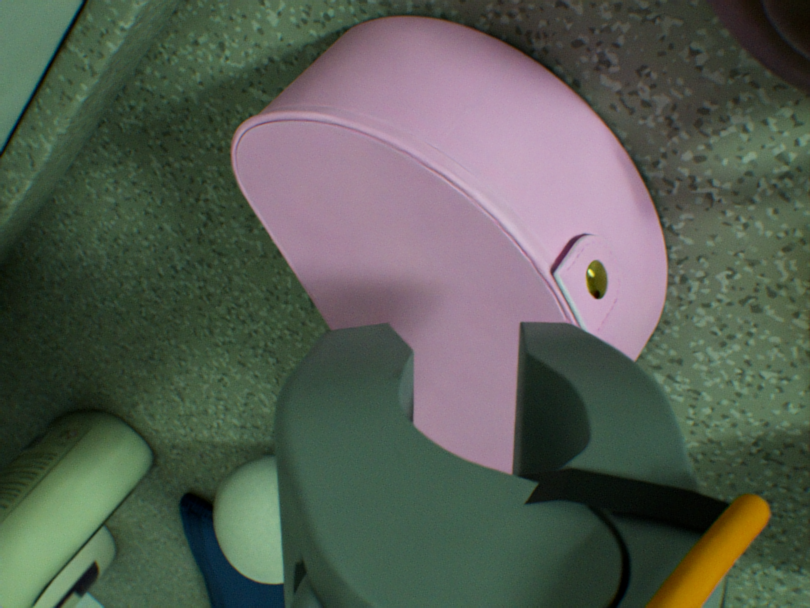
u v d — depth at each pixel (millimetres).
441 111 329
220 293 528
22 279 621
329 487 205
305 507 200
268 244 484
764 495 426
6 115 430
